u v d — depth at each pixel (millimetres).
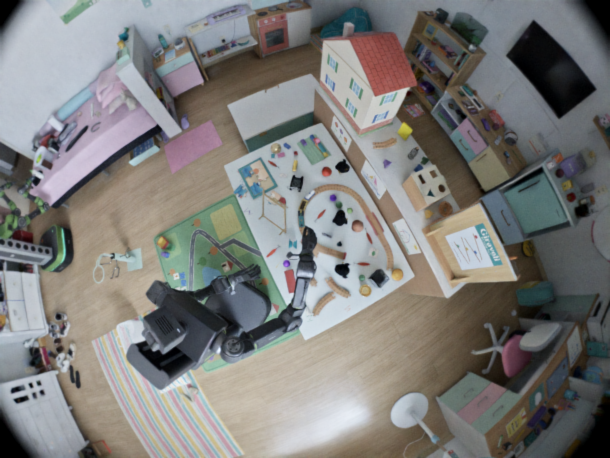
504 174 1549
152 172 2038
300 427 1452
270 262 1242
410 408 1430
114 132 1627
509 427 761
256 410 1493
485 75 1524
